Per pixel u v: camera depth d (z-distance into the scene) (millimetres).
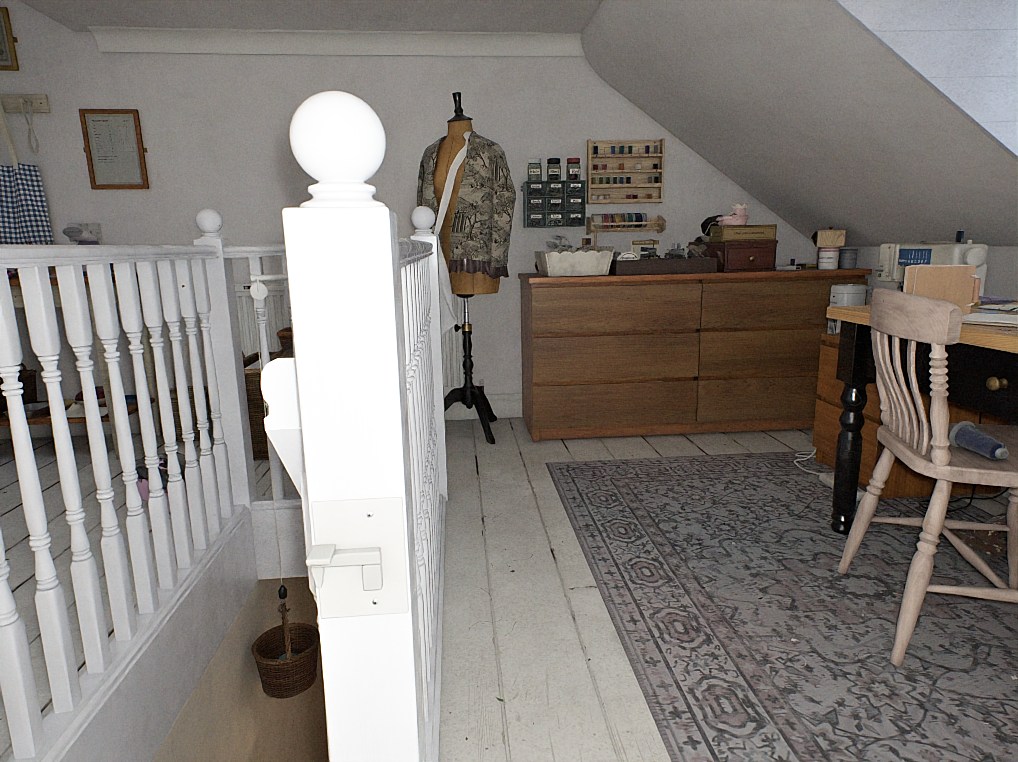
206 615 1910
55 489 2603
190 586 1824
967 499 2324
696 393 3056
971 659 1448
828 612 1632
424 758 747
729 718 1278
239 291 3194
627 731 1255
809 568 1848
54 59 3009
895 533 2057
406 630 636
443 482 2378
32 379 3152
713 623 1591
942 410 1327
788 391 3092
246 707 2228
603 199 3309
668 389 3041
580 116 3247
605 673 1423
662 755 1197
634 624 1592
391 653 640
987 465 1359
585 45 3102
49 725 1273
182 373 1886
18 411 1191
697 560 1902
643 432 3124
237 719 2140
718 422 3145
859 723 1263
